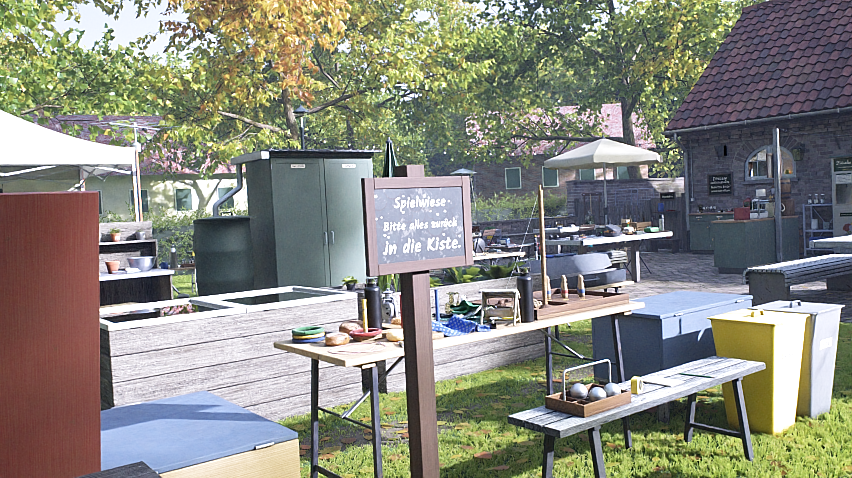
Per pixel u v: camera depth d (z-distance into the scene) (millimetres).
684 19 23749
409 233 2298
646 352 4128
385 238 2242
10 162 8792
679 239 16857
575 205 19386
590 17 28670
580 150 15537
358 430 4338
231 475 2207
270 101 32016
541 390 5009
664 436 3948
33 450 1831
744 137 15494
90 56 20823
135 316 4422
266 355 4543
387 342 2989
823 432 3797
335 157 7622
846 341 6009
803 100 14359
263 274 7471
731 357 3898
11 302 1716
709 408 4304
